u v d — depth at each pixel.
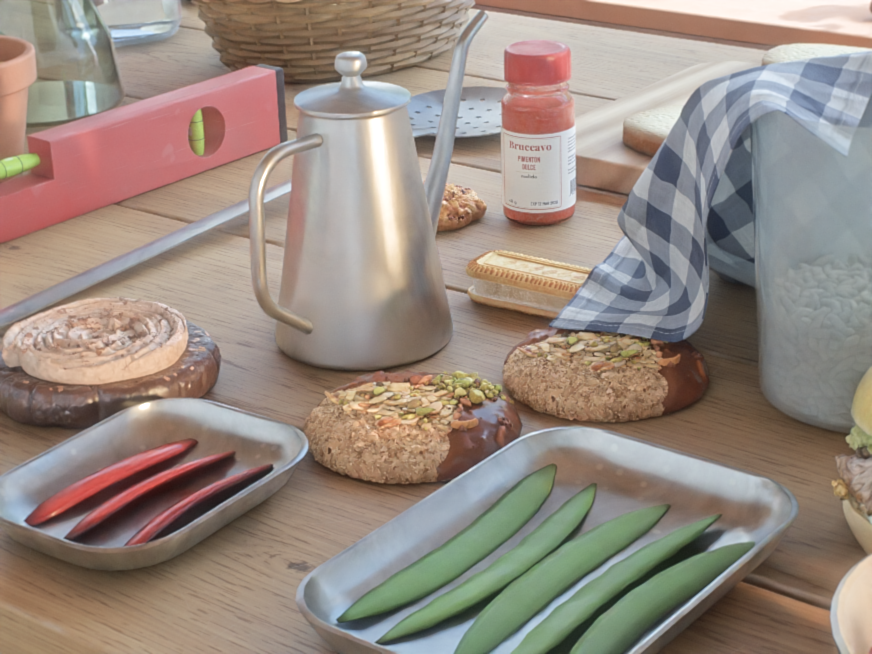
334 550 0.750
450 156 0.967
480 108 1.311
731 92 0.836
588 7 2.513
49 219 1.121
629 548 0.734
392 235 0.895
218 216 1.099
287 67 1.389
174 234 1.076
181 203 1.157
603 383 0.855
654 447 0.781
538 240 1.074
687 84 1.294
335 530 0.765
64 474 0.801
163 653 0.684
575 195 1.103
